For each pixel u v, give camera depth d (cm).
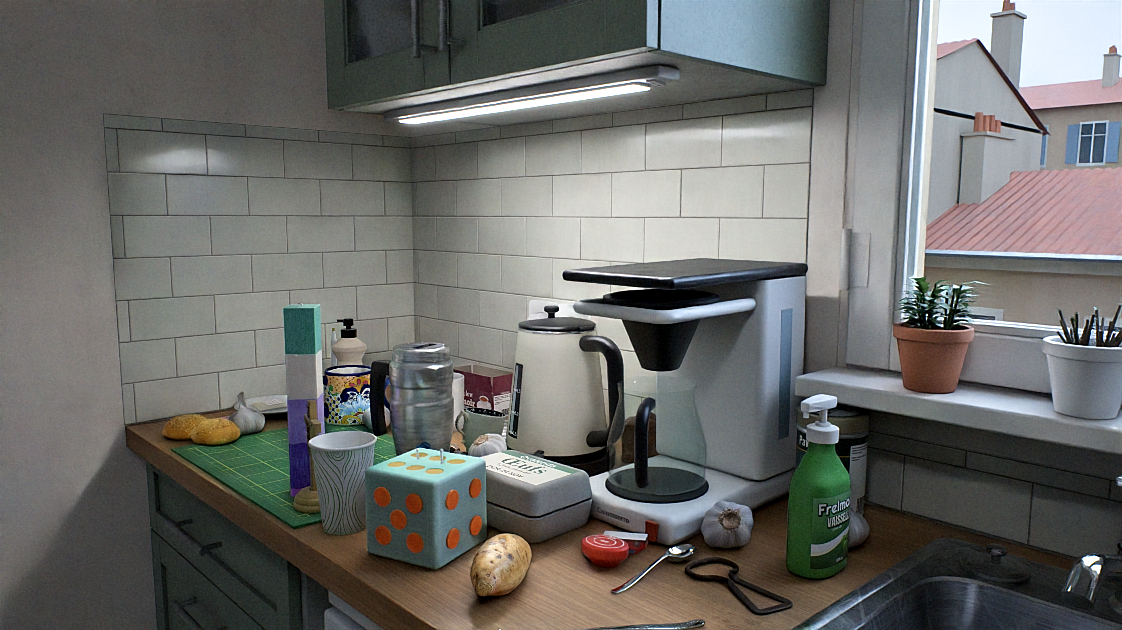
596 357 121.9
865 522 93.8
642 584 84.8
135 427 146.4
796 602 80.9
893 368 104.2
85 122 139.3
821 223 110.6
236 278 158.7
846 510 86.8
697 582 85.3
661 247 131.4
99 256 142.7
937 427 101.5
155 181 147.1
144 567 152.9
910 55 99.9
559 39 93.3
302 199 166.2
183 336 153.1
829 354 111.5
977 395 92.7
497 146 159.7
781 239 115.2
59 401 140.7
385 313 181.9
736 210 120.3
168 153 148.1
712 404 108.5
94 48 139.1
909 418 104.0
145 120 145.0
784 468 108.0
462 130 168.5
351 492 96.7
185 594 142.2
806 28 103.3
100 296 143.4
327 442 101.3
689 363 110.6
